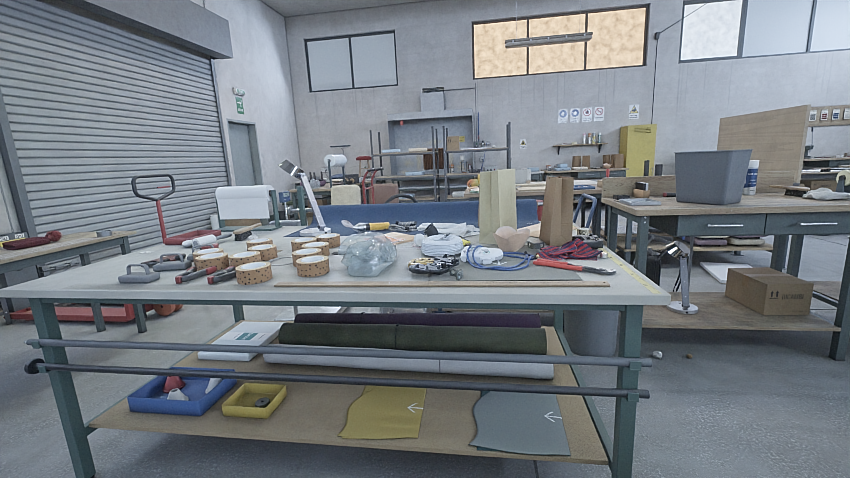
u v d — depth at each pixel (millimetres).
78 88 4218
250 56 7450
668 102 7933
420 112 7926
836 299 2368
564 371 1746
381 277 1271
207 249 1606
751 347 2325
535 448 1290
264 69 7922
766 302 2286
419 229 2051
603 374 2119
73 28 4181
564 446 1294
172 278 1376
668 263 4076
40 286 1355
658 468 1482
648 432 1672
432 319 2113
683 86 7834
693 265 3967
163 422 1525
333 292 1148
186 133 5736
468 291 1100
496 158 8675
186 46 5576
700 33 7684
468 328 1924
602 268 1209
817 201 2091
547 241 1604
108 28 4564
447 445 1331
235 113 6970
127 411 1606
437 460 1573
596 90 8089
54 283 1385
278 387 1664
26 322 3281
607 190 2696
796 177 3536
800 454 1516
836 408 1765
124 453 1696
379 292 1128
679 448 1575
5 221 3598
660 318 2328
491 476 1482
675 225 2143
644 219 2142
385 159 9060
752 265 3876
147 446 1732
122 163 4716
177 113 5574
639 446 1596
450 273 1246
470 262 1340
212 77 6309
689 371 2109
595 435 1345
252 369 1891
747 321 2235
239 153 7315
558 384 1650
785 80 7550
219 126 6461
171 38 5207
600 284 1086
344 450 1652
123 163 4730
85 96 4287
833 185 7349
